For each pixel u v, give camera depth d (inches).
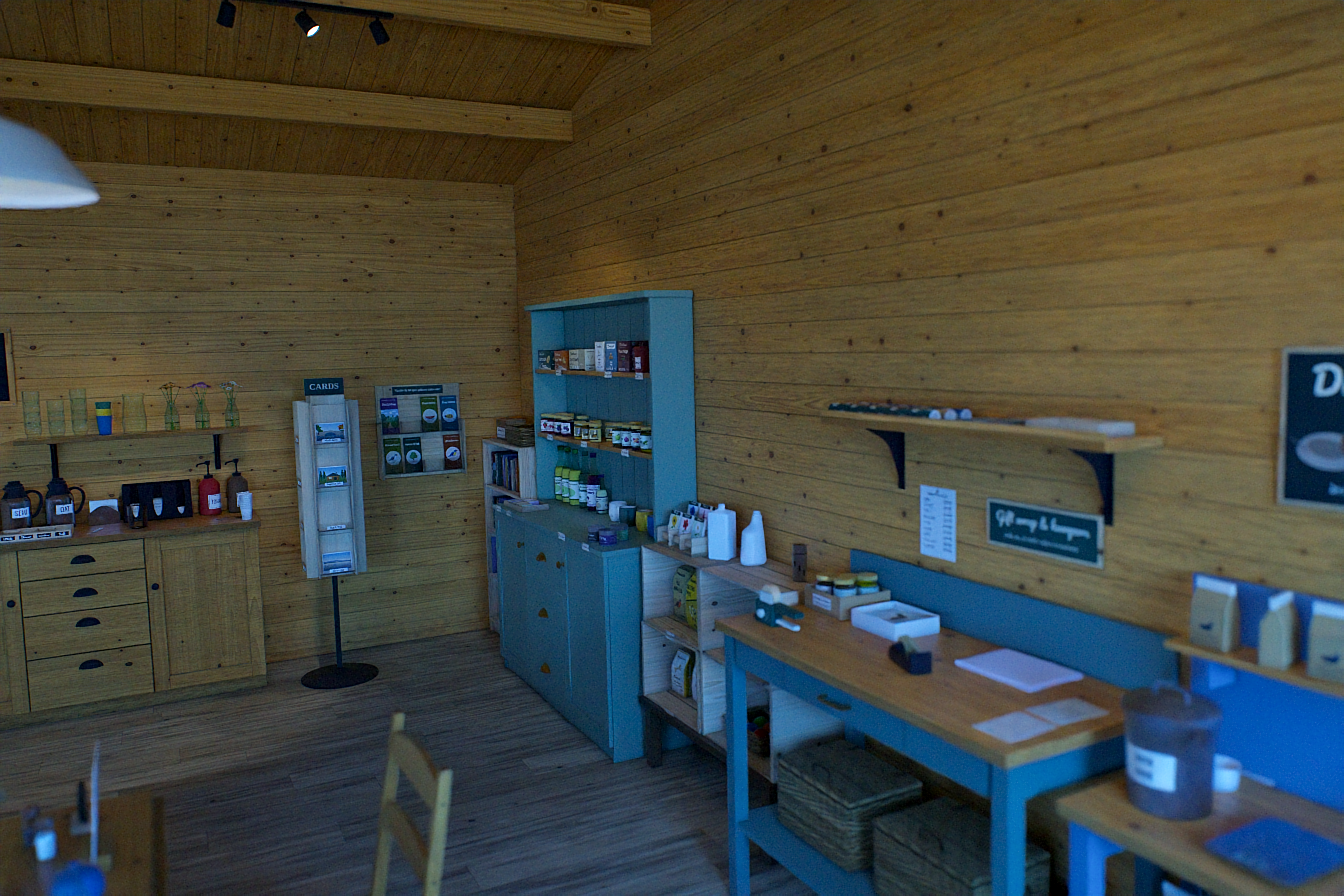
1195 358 86.90
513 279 244.08
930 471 117.69
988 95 106.00
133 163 204.59
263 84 179.31
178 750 175.06
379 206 228.11
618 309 191.14
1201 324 86.20
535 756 168.77
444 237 235.52
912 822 104.68
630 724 166.12
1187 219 86.74
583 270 207.00
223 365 215.16
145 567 194.49
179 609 197.37
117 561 191.47
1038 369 102.37
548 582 185.81
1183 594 89.44
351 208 225.28
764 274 146.56
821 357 135.40
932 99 113.47
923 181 115.62
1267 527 82.19
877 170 122.69
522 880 129.67
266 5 158.20
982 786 84.45
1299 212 78.31
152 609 194.85
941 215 113.37
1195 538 87.99
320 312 223.69
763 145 144.64
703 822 144.13
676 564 164.55
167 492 206.04
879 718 96.12
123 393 206.70
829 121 130.54
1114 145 92.74
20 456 199.04
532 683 201.85
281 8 159.52
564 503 211.63
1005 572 108.18
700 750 167.80
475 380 241.36
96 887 71.88
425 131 194.42
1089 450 87.81
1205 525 87.06
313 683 206.86
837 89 128.64
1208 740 76.42
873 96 122.47
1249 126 81.39
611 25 169.93
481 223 239.43
